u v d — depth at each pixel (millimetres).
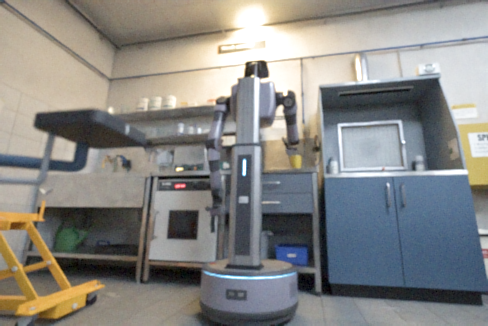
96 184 2243
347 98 2317
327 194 1825
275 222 2496
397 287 1651
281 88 2830
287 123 1744
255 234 1277
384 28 2753
